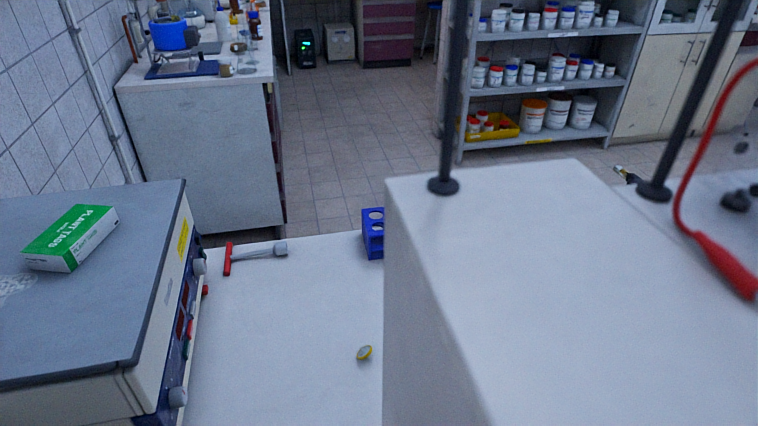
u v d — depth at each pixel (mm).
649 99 3078
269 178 2145
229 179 2103
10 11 1142
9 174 1064
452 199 277
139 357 459
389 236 307
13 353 457
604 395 167
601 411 162
